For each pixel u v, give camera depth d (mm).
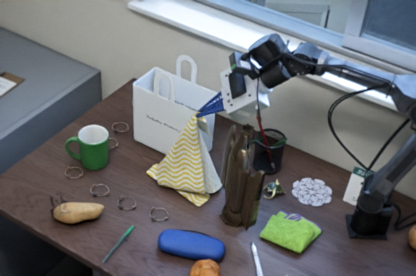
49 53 2219
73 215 1554
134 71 2074
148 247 1543
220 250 1505
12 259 2147
